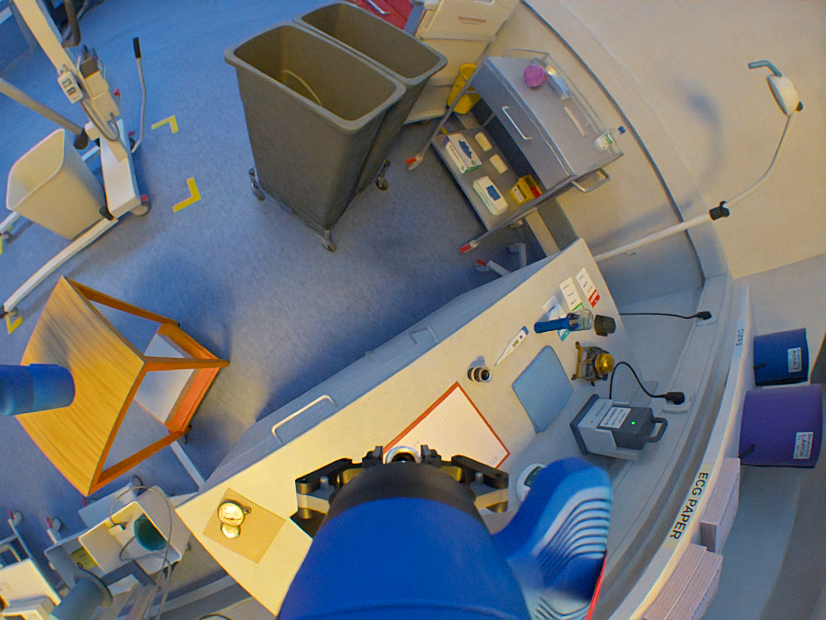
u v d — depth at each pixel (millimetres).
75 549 426
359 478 118
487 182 1453
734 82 497
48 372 303
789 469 217
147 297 1096
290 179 1034
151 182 1166
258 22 1549
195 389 1002
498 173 1566
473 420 579
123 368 436
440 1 781
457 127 1878
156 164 1185
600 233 1437
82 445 356
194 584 832
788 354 286
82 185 786
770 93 386
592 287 792
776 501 199
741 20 305
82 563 404
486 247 1803
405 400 544
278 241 1376
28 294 777
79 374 387
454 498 98
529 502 85
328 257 1452
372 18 774
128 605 619
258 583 370
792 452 177
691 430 489
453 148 1426
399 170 1691
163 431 1018
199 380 1015
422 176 1740
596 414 647
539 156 1010
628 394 788
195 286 1196
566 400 666
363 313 1463
